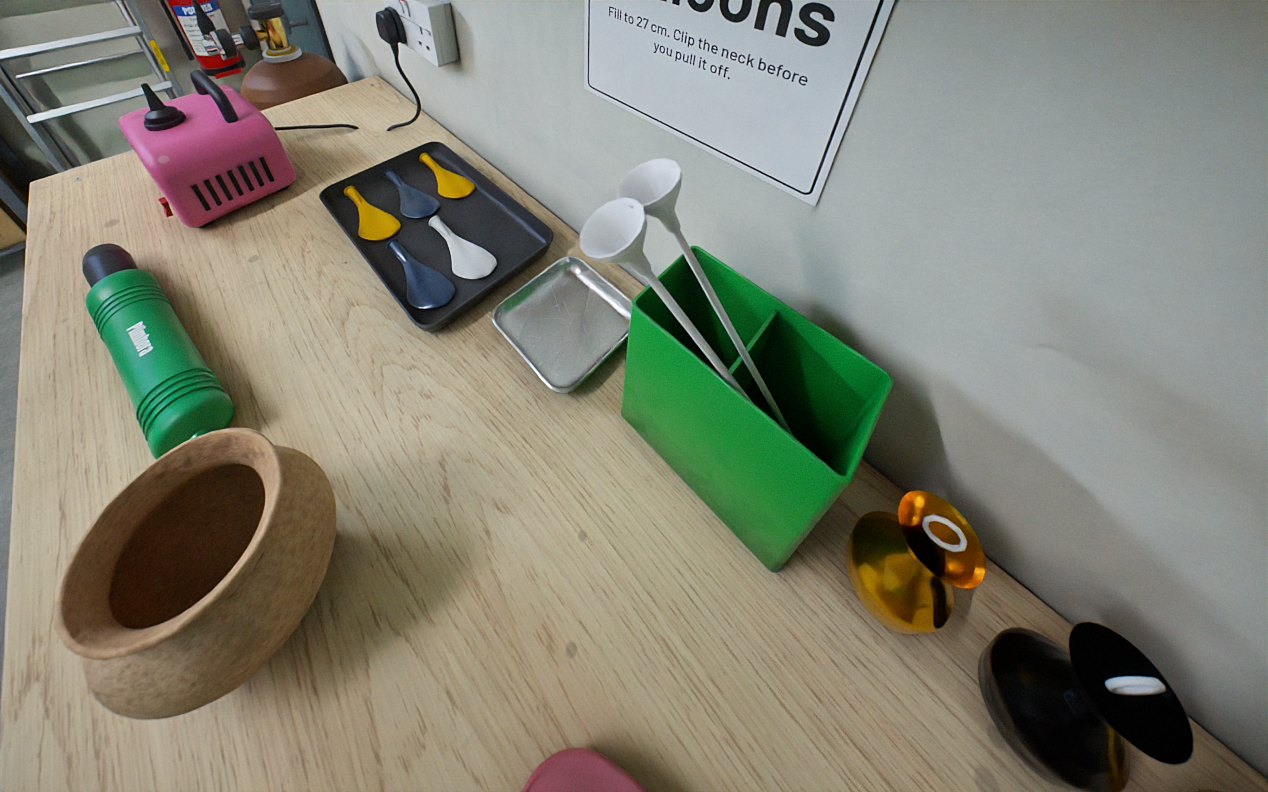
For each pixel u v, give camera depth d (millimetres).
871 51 260
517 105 578
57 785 243
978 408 295
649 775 250
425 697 270
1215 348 206
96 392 410
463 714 266
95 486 352
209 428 362
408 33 657
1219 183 186
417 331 466
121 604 263
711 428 301
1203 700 265
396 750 255
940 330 294
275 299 493
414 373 430
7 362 1313
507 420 398
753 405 262
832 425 328
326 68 966
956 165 252
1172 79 185
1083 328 238
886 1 245
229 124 574
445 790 244
